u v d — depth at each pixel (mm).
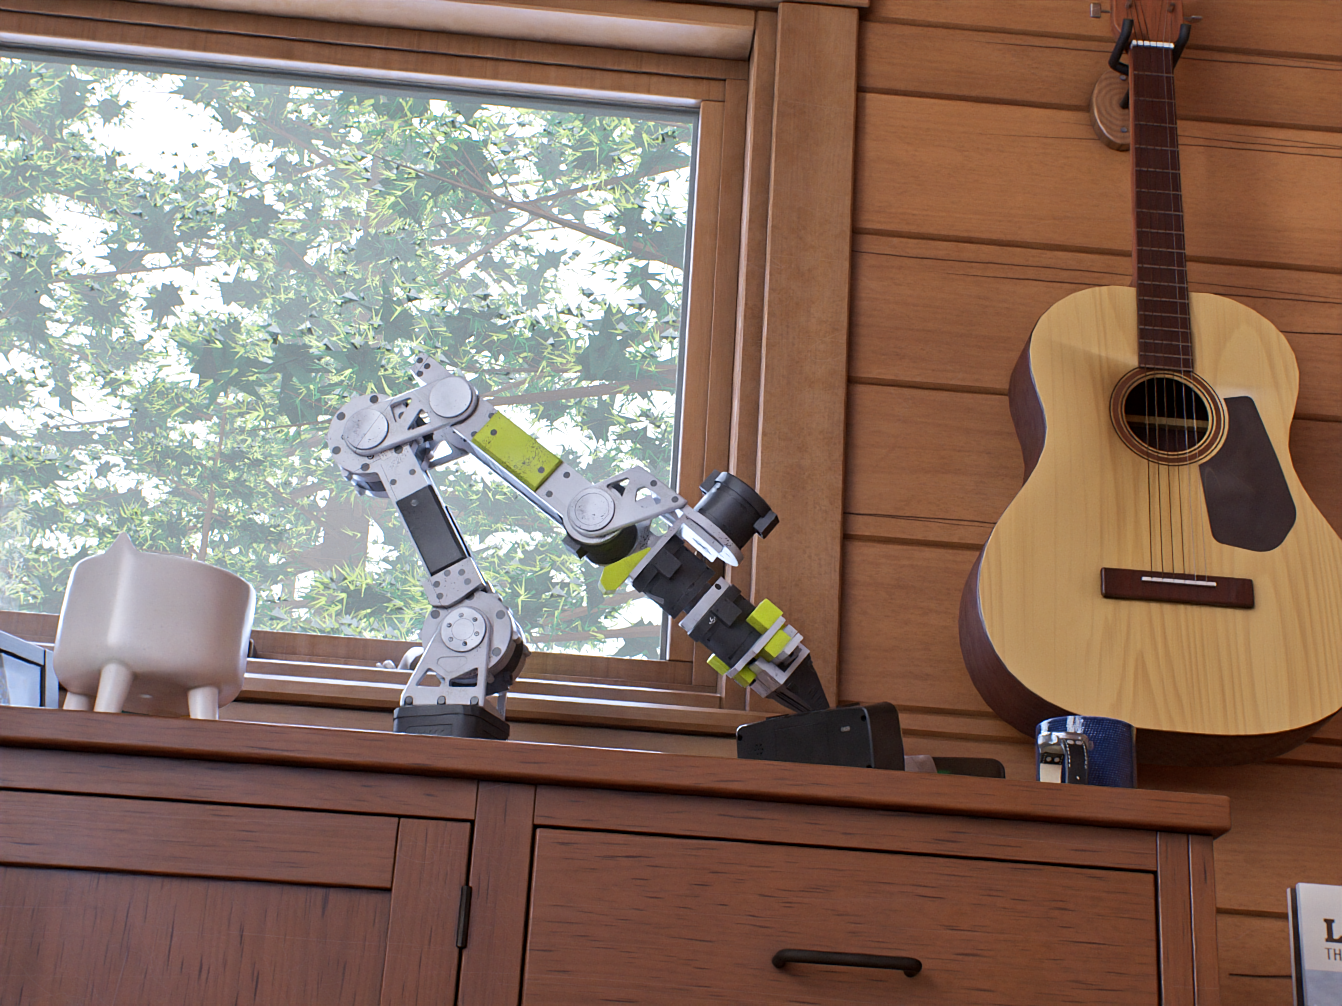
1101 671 1993
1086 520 2059
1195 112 2431
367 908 1558
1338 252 2378
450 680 1830
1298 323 2341
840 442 2224
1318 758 2160
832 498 2200
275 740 1572
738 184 2429
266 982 1533
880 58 2425
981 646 2025
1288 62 2466
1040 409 2118
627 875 1574
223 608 1662
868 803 1594
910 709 2147
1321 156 2422
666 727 2085
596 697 2123
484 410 1929
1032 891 1594
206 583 1655
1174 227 2203
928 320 2307
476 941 1547
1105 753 1784
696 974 1551
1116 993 1571
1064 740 1711
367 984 1538
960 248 2342
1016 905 1589
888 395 2271
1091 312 2159
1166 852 1613
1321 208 2397
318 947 1545
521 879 1566
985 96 2417
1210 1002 1575
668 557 1833
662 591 1845
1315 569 2056
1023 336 2309
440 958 1541
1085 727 1792
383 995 1528
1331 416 2304
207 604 1650
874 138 2385
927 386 2282
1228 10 2487
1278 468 2099
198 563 1658
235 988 1530
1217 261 2366
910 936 1574
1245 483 2089
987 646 2008
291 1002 1529
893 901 1583
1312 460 2283
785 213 2319
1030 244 2354
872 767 1653
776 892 1578
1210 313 2170
